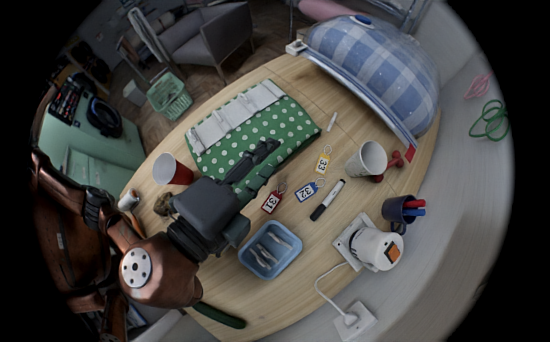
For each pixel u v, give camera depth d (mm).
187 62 1096
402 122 284
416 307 90
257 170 345
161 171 314
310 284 316
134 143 1112
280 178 381
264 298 311
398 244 193
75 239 116
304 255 336
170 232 129
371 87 298
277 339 249
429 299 78
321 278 318
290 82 449
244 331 279
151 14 1431
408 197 282
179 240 125
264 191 376
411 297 121
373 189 362
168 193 368
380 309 160
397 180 362
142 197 386
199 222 129
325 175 378
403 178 362
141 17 437
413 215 238
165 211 348
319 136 402
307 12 677
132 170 1102
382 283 224
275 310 300
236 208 172
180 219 143
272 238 347
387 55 221
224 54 1046
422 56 216
